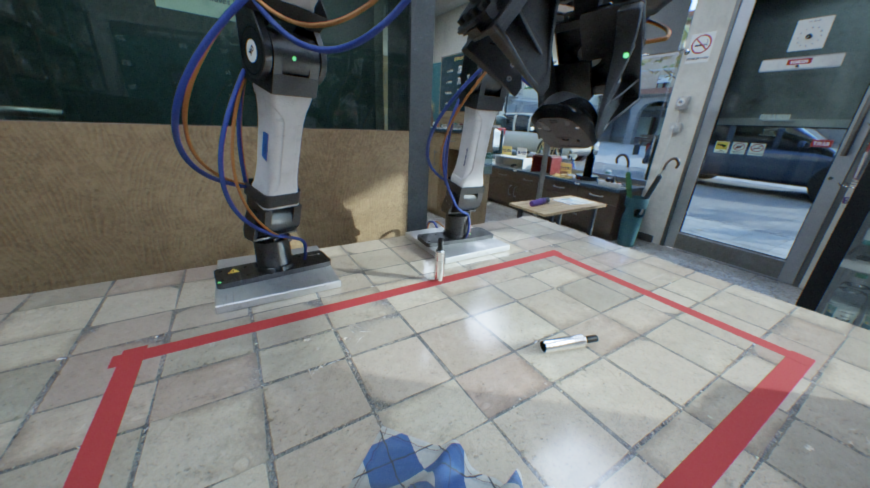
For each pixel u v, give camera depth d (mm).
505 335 486
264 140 480
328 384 382
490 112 662
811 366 449
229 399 356
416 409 354
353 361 420
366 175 875
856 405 387
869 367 453
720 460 314
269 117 452
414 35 821
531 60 301
